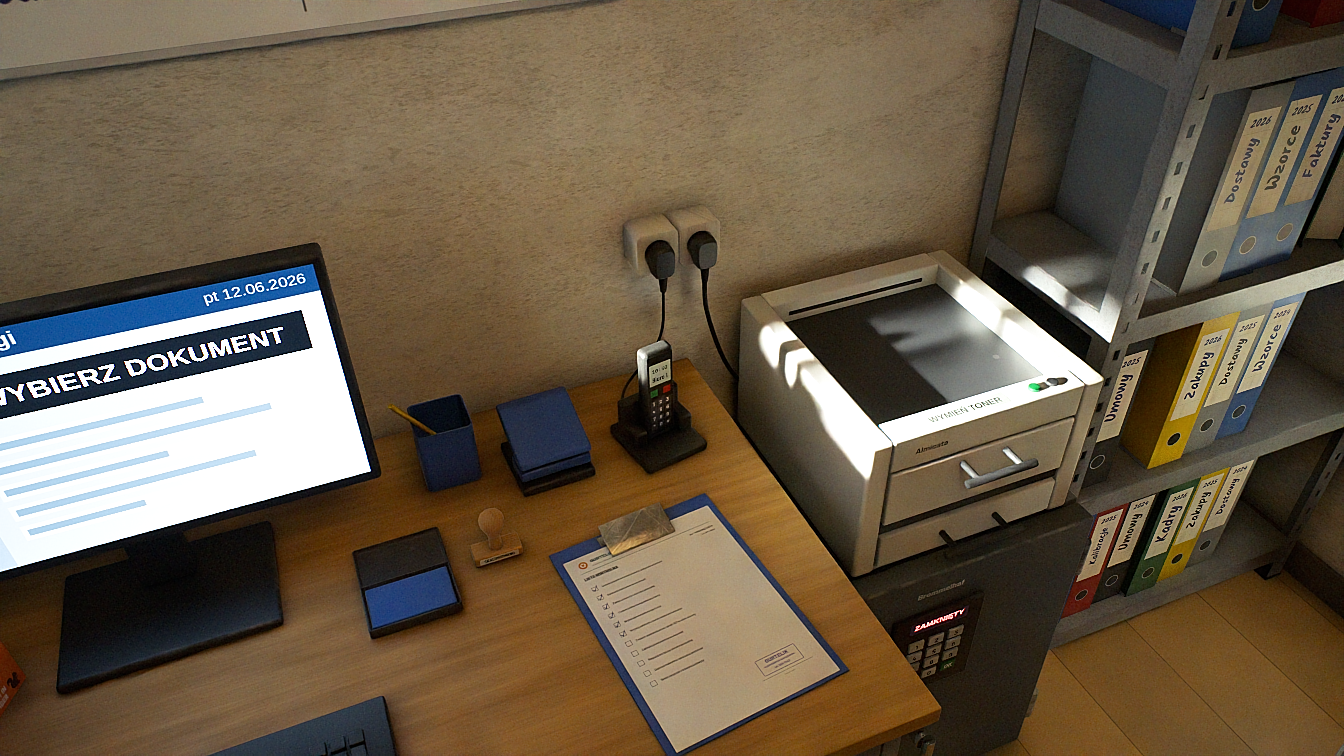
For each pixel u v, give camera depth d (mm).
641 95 1311
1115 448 1680
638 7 1241
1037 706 1930
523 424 1357
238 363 1059
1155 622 2083
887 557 1401
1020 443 1366
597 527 1304
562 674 1127
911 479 1316
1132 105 1482
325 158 1198
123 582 1227
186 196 1162
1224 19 1171
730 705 1087
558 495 1352
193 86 1098
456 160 1264
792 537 1285
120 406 1036
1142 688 1959
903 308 1560
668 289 1514
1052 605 1613
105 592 1215
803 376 1383
